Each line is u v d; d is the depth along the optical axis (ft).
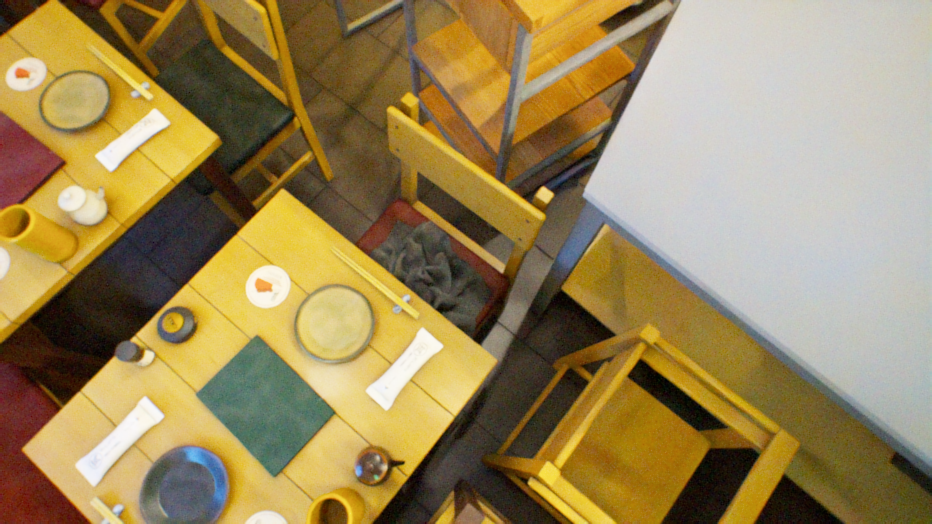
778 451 3.195
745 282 2.722
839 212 2.001
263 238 3.708
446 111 5.717
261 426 3.298
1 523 3.939
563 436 3.304
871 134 1.695
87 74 4.019
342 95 6.745
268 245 3.693
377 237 4.615
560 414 5.610
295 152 6.499
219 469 3.205
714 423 5.597
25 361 3.974
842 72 1.617
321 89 6.768
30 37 4.188
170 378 3.419
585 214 3.468
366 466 2.987
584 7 3.582
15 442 4.107
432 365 3.458
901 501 4.663
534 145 5.605
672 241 2.907
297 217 3.757
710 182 2.364
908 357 2.308
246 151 4.863
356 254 3.679
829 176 1.917
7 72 4.084
